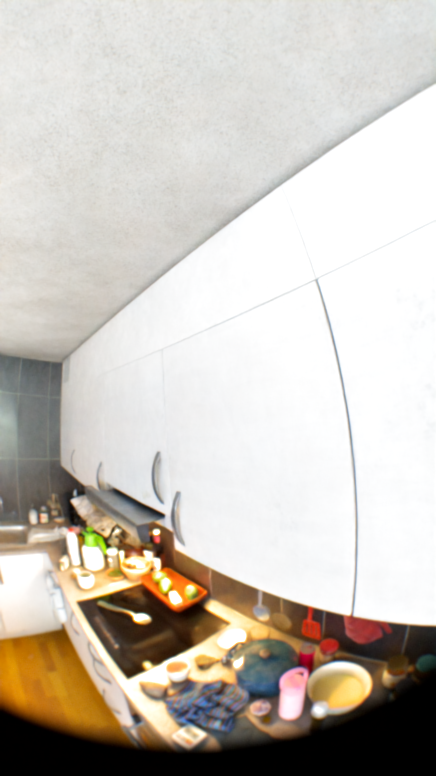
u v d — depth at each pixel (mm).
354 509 322
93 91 356
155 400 893
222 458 596
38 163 482
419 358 309
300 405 470
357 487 332
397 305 354
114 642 473
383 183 390
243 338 630
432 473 241
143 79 350
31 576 1009
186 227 766
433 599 134
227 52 307
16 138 407
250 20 248
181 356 820
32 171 498
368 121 404
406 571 198
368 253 412
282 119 435
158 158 527
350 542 299
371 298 395
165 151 511
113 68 321
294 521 400
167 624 609
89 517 1536
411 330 328
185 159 535
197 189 626
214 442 631
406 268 347
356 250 432
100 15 226
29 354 2065
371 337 384
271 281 595
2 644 567
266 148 509
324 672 225
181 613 685
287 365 516
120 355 1216
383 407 340
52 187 557
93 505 1670
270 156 530
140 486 869
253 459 524
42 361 2237
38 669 469
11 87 301
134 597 798
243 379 603
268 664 302
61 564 974
